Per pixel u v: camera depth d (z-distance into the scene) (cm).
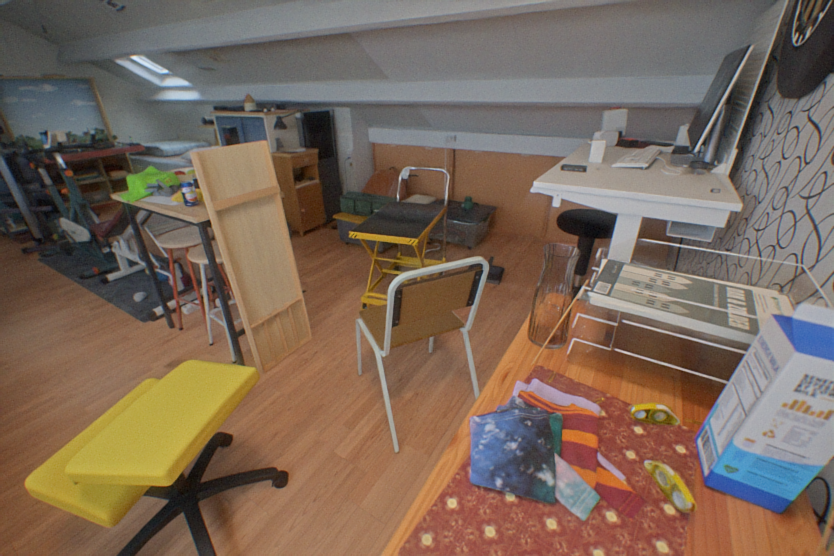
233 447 169.4
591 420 56.7
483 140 375.6
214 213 172.8
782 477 44.8
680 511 46.9
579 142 330.3
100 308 279.1
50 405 194.0
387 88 332.8
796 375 39.7
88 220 322.6
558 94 260.4
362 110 408.9
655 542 43.8
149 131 573.7
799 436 42.0
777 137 112.5
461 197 421.9
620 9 190.8
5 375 215.2
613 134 202.1
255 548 132.2
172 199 195.5
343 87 358.3
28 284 315.9
